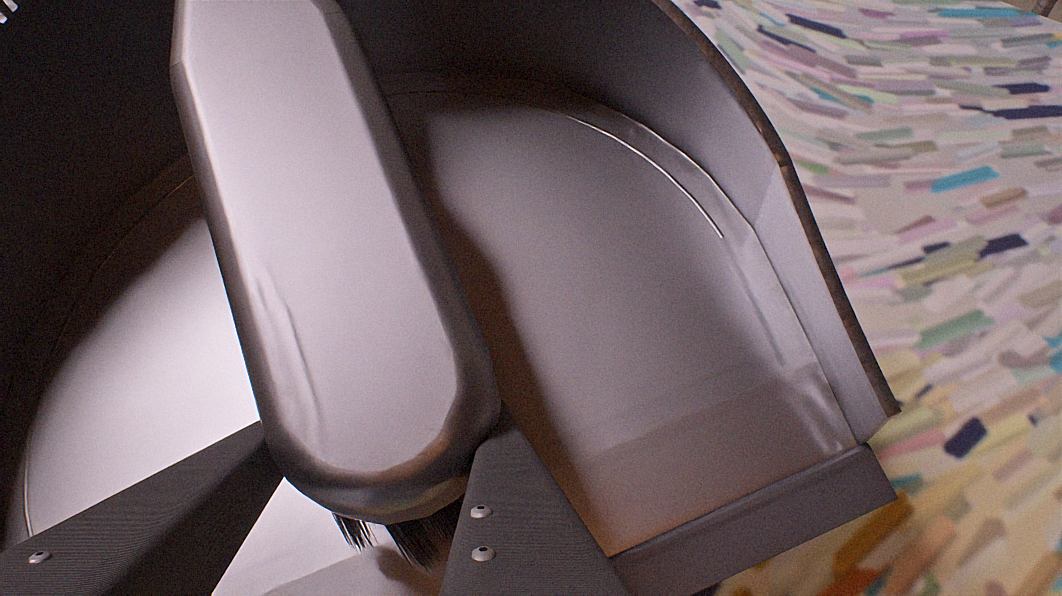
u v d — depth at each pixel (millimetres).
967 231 318
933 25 395
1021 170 337
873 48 384
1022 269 307
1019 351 285
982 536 247
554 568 97
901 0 407
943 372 281
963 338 289
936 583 239
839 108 360
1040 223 320
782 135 350
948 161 340
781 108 360
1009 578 239
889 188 331
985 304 297
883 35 390
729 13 400
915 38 389
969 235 317
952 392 276
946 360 283
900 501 253
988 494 255
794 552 244
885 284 303
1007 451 263
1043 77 372
